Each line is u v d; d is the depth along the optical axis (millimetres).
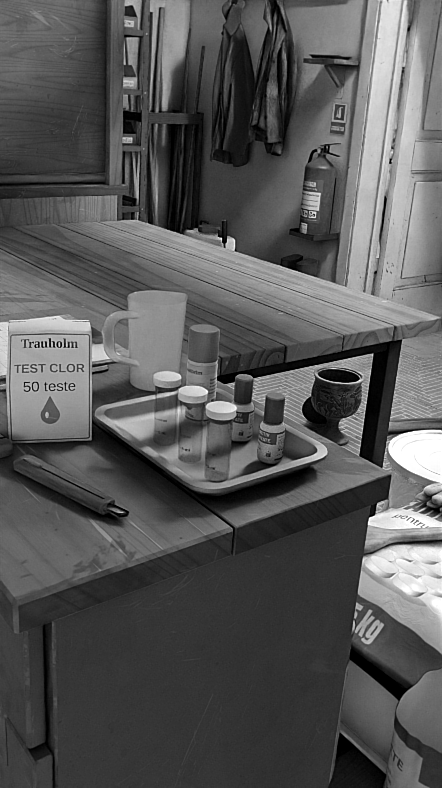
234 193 4737
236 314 1511
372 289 4247
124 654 666
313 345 1385
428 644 1196
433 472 1888
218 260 1966
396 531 1393
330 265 4190
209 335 814
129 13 4279
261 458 774
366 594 1287
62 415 790
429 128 4042
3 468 740
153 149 4874
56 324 773
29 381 769
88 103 2325
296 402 3258
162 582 665
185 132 5030
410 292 4382
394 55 3785
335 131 3995
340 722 1308
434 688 1069
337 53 3897
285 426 823
